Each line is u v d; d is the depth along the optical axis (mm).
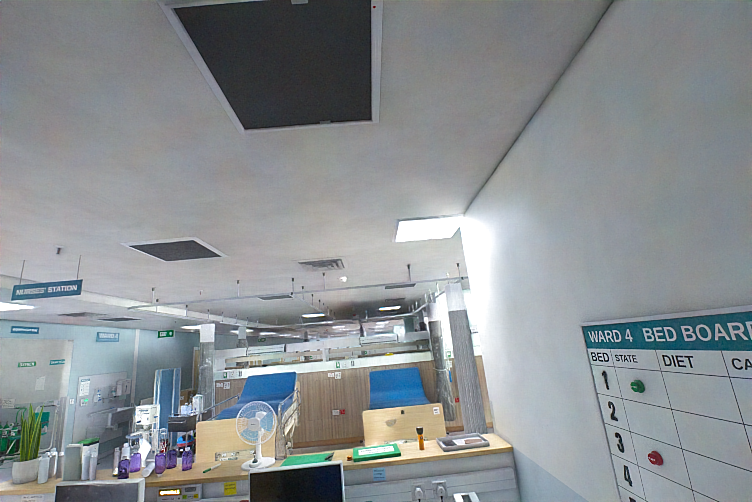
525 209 1614
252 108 1246
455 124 1478
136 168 1566
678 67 776
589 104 1101
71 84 1054
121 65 1010
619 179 1003
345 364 6405
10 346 7503
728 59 663
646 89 874
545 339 1527
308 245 3020
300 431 6119
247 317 8369
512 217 1763
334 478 1786
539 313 1564
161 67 1035
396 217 2540
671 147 819
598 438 1195
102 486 1749
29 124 1202
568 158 1244
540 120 1408
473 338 6728
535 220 1529
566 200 1281
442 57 1110
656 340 898
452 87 1252
